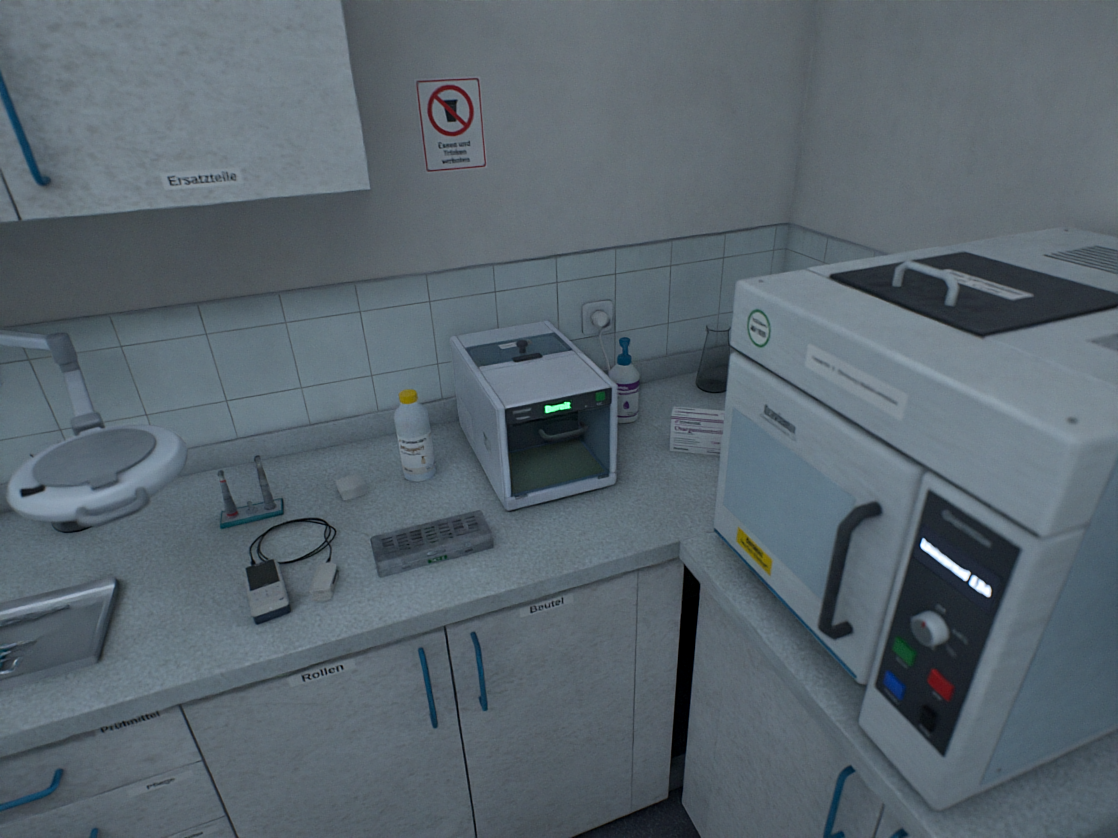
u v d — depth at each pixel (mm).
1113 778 815
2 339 1117
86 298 1268
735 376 962
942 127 1296
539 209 1499
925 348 698
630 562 1200
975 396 612
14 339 1108
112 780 1036
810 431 832
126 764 1032
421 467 1398
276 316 1398
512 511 1313
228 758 1097
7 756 956
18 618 1095
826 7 1501
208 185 954
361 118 1298
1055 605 640
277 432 1496
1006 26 1153
